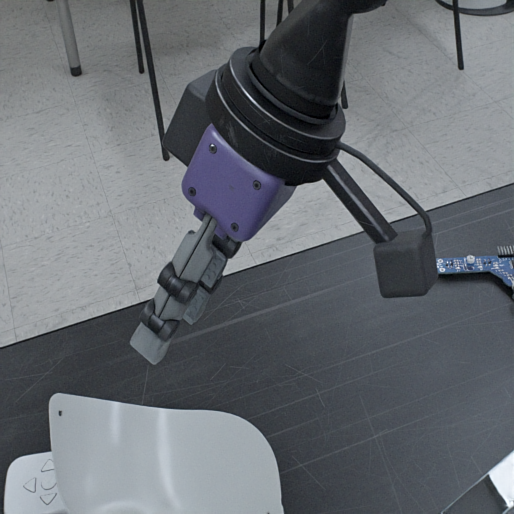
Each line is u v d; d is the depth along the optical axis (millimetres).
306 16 362
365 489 553
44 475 555
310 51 365
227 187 397
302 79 373
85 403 536
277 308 681
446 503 541
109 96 2789
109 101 2766
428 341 643
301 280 703
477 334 645
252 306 685
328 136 389
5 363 658
